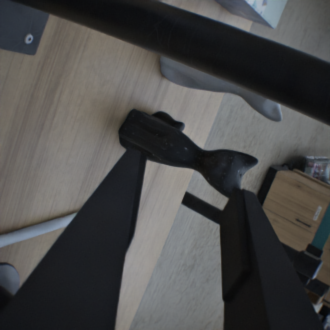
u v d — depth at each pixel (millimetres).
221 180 396
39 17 298
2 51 296
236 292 114
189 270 3525
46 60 330
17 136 339
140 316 3176
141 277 601
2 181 345
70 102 369
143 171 127
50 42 326
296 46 3382
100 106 400
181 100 498
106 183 114
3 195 352
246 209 128
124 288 577
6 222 366
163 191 551
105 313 80
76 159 404
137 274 588
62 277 83
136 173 123
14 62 308
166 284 3291
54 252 88
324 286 3794
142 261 584
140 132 426
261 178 3949
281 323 93
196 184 2984
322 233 1758
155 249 598
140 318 3191
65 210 421
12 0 264
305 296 104
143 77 430
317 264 1741
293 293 103
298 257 1771
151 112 464
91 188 438
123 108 426
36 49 308
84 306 79
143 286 617
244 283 111
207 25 200
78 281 84
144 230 554
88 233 96
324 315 10153
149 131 426
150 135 424
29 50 304
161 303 3372
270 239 119
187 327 4109
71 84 361
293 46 3335
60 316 76
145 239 565
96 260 90
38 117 348
